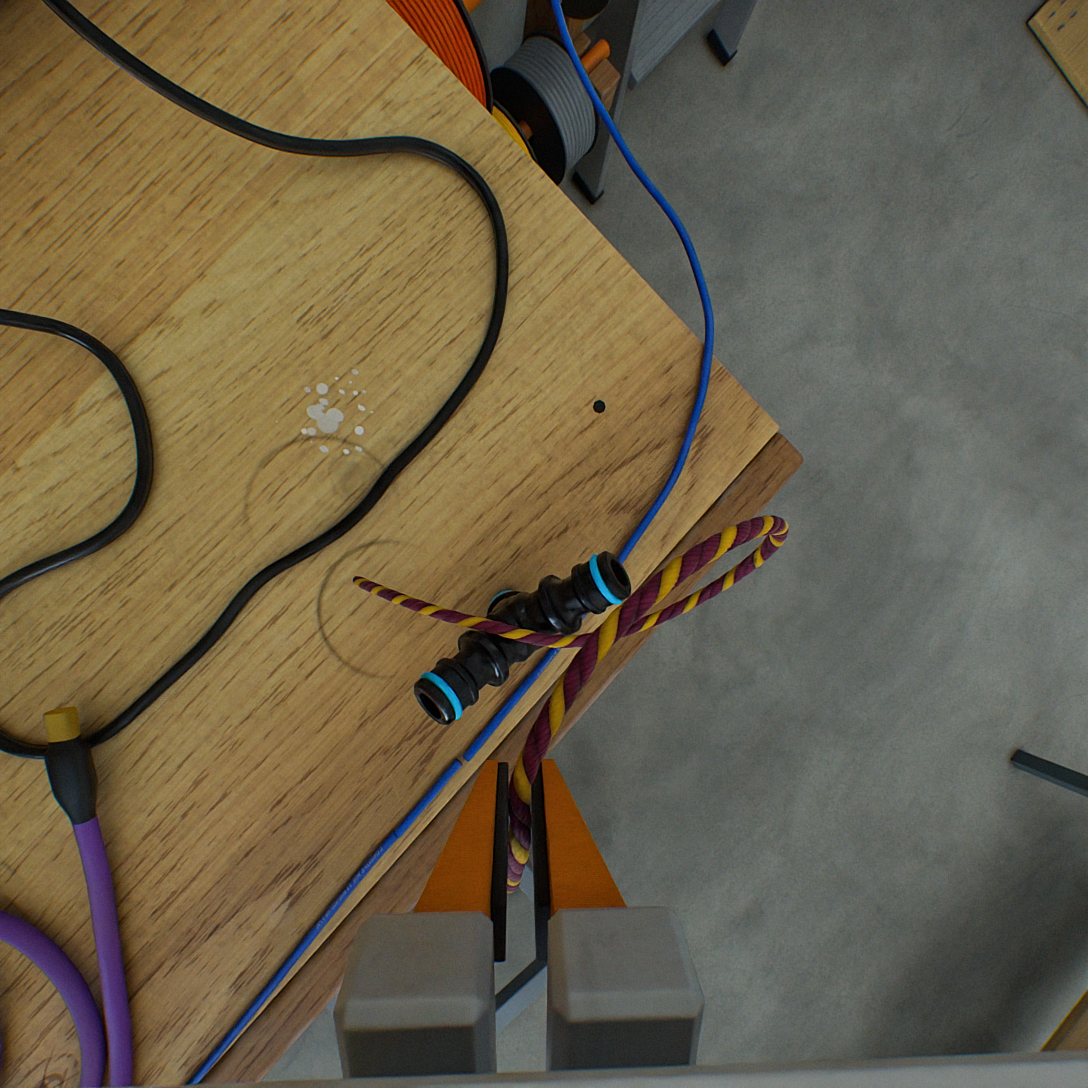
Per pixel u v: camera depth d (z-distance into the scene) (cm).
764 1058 125.0
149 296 19.2
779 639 119.8
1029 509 127.6
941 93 118.5
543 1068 117.1
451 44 40.3
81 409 19.1
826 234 116.3
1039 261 124.4
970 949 131.9
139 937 20.3
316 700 20.8
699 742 118.3
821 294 116.9
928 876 129.0
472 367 20.6
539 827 8.6
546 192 21.1
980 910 131.7
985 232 121.9
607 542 22.2
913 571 123.9
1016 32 120.4
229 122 16.9
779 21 112.2
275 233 19.7
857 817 125.2
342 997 5.3
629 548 21.8
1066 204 124.6
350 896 21.4
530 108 67.4
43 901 19.8
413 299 20.5
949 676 126.8
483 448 21.2
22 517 19.0
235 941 20.8
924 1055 131.6
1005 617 128.2
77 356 19.0
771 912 123.2
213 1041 20.9
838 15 114.0
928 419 122.4
